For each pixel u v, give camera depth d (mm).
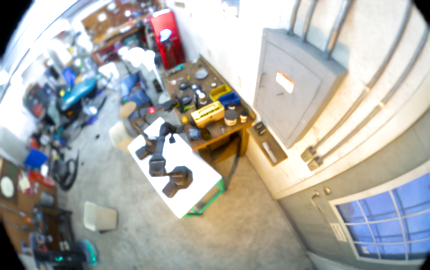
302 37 415
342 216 663
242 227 1648
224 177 1979
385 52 180
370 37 201
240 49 946
